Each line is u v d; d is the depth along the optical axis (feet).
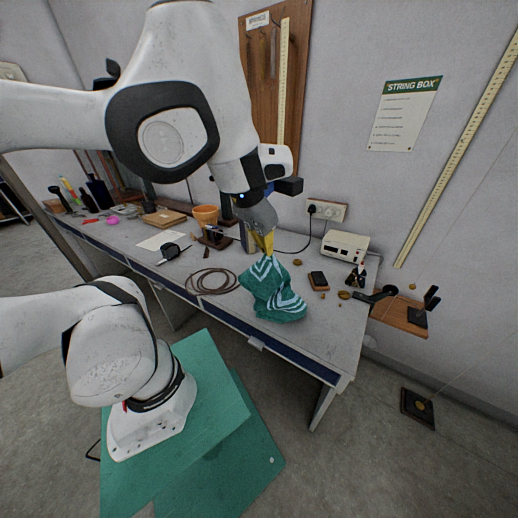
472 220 2.138
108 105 0.548
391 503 2.534
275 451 2.924
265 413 3.355
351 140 2.351
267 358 4.166
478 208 2.063
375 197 2.527
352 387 3.681
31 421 3.292
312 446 2.998
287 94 2.419
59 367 4.047
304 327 1.778
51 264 7.235
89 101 0.747
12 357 0.758
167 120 0.587
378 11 1.752
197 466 2.800
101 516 1.201
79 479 2.735
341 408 3.405
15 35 3.673
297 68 2.234
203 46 0.566
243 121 0.749
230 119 0.709
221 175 0.879
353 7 1.817
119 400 0.834
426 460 2.860
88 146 0.816
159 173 0.673
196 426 1.564
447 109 1.830
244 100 0.711
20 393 3.648
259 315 1.882
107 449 1.455
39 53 3.958
